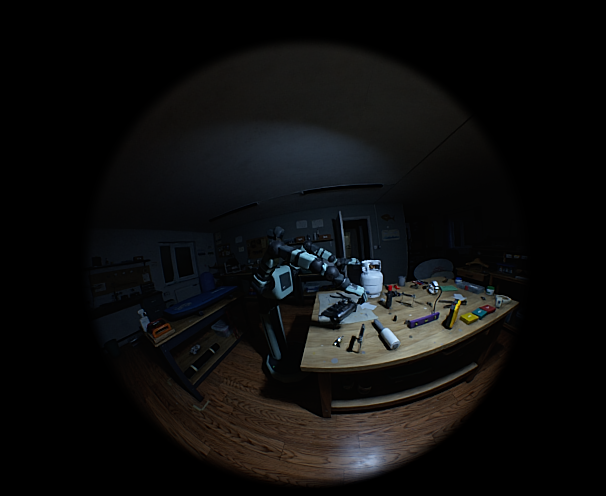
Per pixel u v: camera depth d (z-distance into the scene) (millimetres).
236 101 345
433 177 1169
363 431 367
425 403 374
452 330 322
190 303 992
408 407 415
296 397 745
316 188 1894
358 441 305
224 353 1068
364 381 591
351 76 241
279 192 1903
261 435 383
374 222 2852
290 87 327
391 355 358
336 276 484
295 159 1110
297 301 2818
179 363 731
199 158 707
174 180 805
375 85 265
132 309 1060
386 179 1531
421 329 428
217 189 1342
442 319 421
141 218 1067
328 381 452
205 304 1021
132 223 1018
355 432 375
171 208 1295
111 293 694
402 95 272
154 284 1668
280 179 1498
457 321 351
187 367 720
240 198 1819
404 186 1678
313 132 741
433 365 524
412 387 457
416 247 3845
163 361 607
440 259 1771
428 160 851
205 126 434
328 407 496
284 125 638
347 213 2945
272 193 1896
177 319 805
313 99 424
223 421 425
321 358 433
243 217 2871
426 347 319
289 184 1679
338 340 510
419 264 1955
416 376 510
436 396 373
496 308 235
